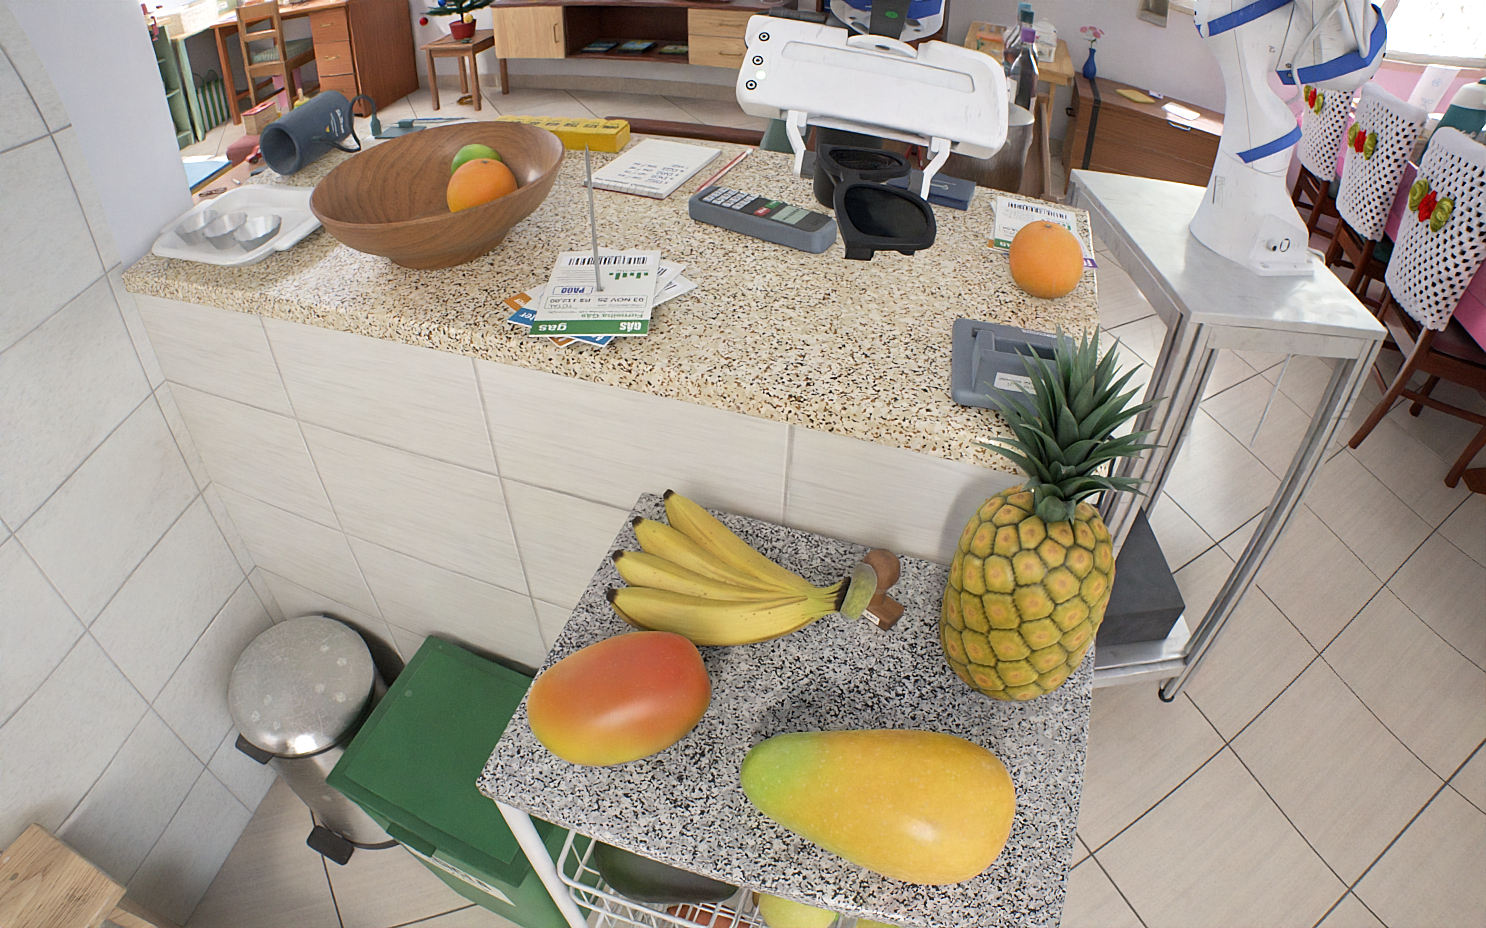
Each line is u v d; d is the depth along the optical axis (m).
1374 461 2.043
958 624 0.543
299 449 0.959
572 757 0.511
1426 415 2.229
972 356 0.642
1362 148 2.104
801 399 0.636
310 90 4.236
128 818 0.981
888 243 0.504
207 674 1.163
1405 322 2.019
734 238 0.828
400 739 0.972
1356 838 1.196
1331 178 2.549
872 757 0.460
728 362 0.669
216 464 1.082
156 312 0.893
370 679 1.133
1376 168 2.033
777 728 0.569
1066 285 0.715
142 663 1.010
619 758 0.511
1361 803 1.249
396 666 1.290
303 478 1.002
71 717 0.871
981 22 3.361
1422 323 1.742
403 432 0.856
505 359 0.712
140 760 1.008
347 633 1.180
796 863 0.492
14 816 0.798
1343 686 1.465
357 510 1.000
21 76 0.658
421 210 0.858
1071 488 0.471
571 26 3.736
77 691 0.881
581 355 0.681
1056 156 3.680
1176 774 1.371
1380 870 1.146
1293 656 1.547
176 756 1.091
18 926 0.688
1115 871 1.236
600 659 0.525
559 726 0.506
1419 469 2.013
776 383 0.648
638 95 4.195
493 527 0.912
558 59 4.228
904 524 0.702
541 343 0.691
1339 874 1.149
